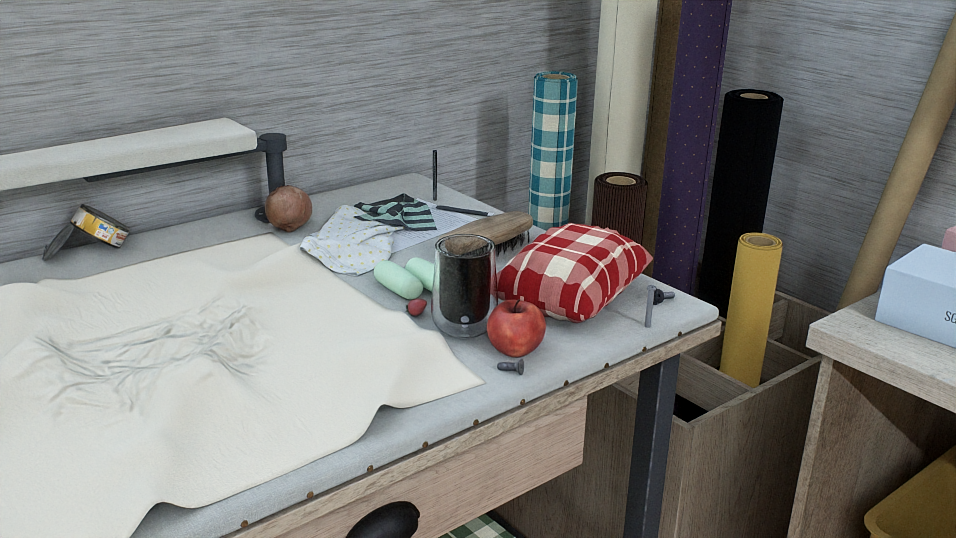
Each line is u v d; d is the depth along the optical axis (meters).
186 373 1.023
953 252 1.265
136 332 1.179
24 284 1.211
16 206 1.367
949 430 1.674
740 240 1.642
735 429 1.598
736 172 1.804
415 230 1.509
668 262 1.774
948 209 1.712
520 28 1.858
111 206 1.455
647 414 1.353
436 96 1.782
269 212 1.471
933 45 1.661
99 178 1.346
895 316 1.227
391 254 1.424
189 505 0.864
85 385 1.038
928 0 1.650
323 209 1.597
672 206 1.729
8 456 0.937
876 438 1.472
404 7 1.670
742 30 1.959
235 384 1.031
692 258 1.771
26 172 1.256
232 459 0.938
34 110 1.338
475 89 1.838
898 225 1.707
